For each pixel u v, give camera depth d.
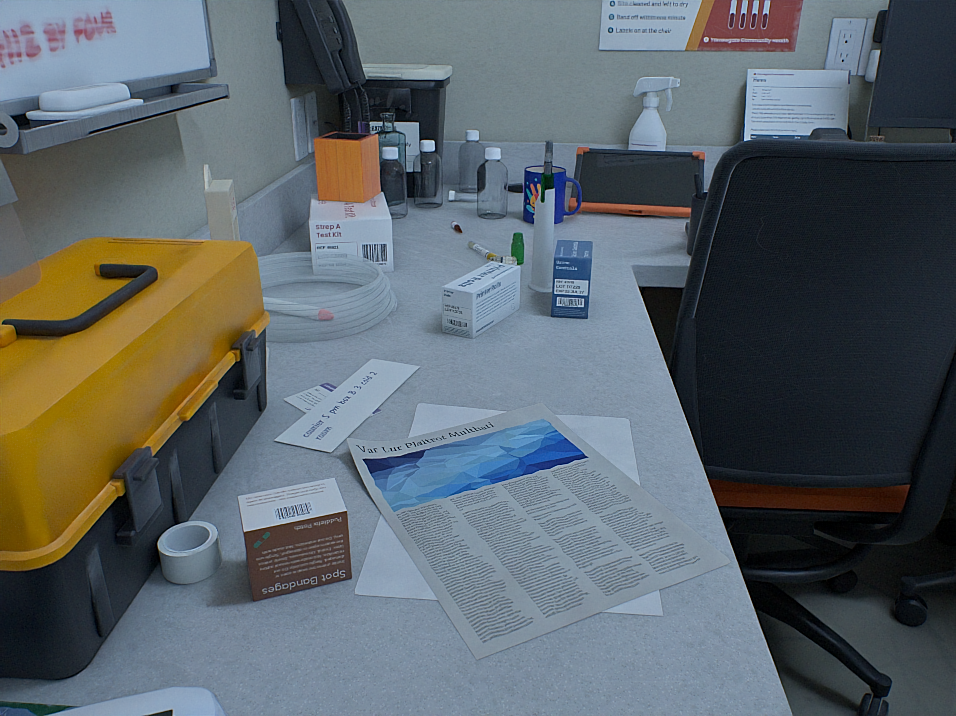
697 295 1.159
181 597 0.543
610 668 0.487
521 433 0.756
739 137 1.783
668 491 0.669
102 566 0.487
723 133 1.782
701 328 1.189
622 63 1.736
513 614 0.529
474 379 0.870
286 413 0.792
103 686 0.471
